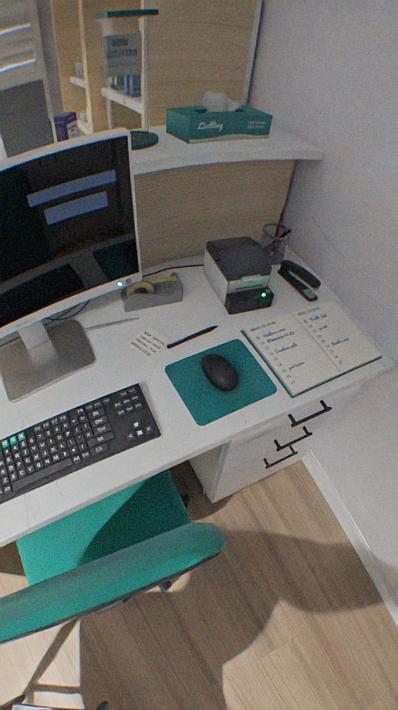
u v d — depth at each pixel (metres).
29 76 0.297
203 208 0.745
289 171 0.721
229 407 0.702
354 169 0.586
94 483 0.625
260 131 0.579
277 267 0.891
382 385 0.885
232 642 1.213
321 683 1.176
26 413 0.662
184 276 0.841
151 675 1.142
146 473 0.643
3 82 0.283
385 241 0.639
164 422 0.681
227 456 0.886
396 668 1.210
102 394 0.692
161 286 0.787
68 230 0.481
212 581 1.288
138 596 1.242
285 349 0.761
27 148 0.441
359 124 0.490
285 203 0.845
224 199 0.743
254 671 1.179
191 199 0.706
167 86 0.561
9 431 0.645
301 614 1.270
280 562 1.336
